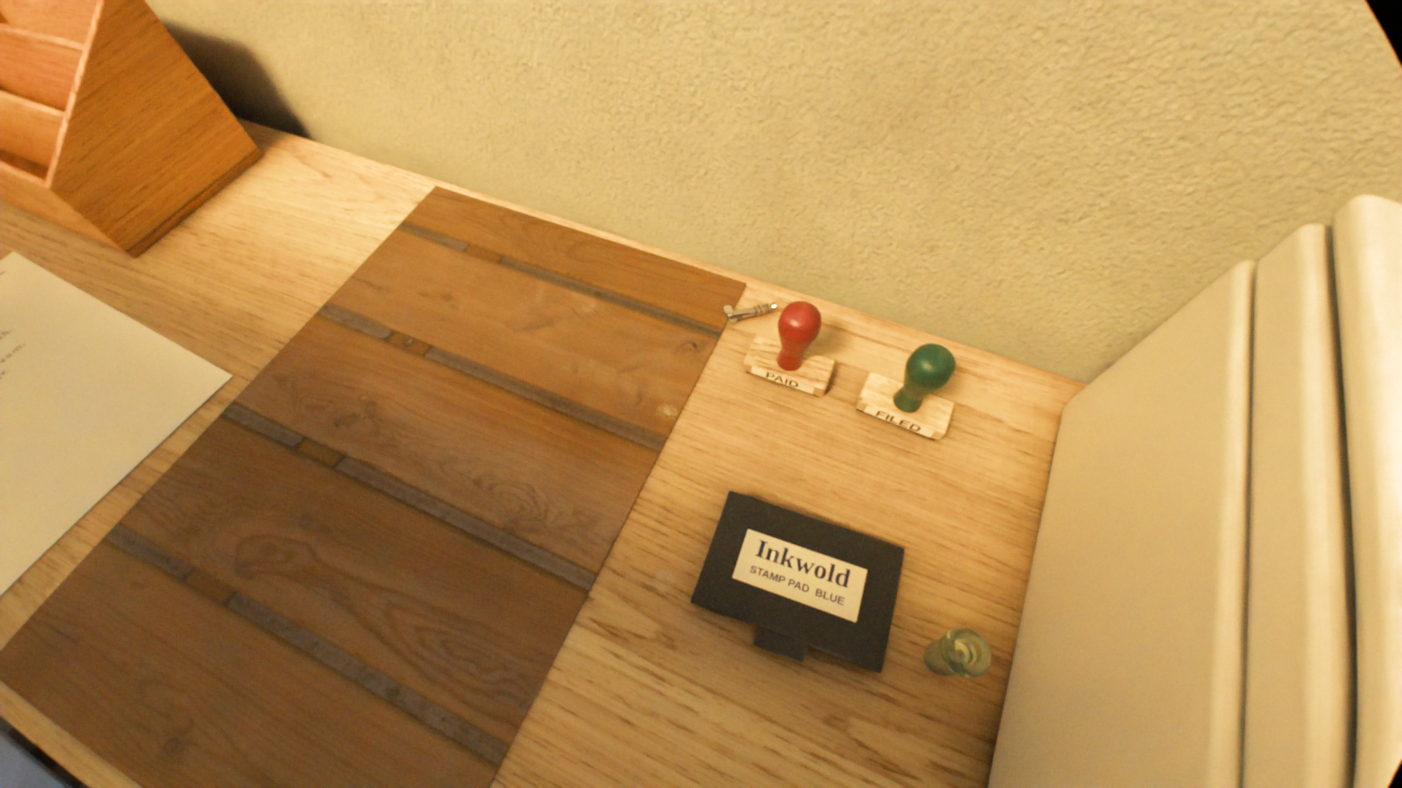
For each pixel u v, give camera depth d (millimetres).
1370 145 238
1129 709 205
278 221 495
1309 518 167
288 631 327
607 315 431
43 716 311
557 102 406
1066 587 278
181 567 347
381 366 414
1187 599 200
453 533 352
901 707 300
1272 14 219
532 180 489
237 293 456
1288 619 160
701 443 378
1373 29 205
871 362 405
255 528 357
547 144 445
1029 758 251
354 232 485
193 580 343
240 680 315
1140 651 212
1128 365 310
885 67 296
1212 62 240
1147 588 222
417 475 372
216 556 350
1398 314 174
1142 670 207
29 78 494
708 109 360
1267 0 217
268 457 381
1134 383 296
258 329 437
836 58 302
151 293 459
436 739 298
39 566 352
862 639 305
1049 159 299
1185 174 278
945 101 297
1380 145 236
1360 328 178
